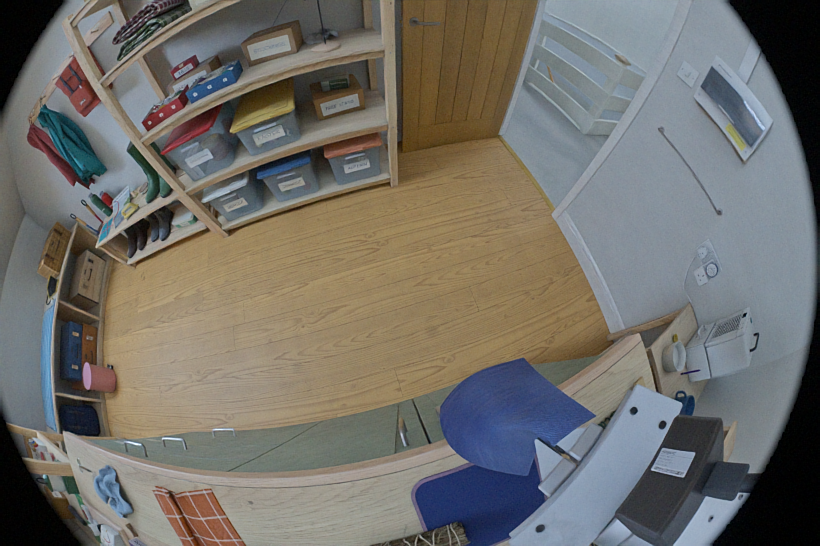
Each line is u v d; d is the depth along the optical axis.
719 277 0.413
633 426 0.088
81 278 0.985
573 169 1.684
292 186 1.330
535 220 1.460
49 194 0.548
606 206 1.019
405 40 0.951
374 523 0.207
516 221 1.456
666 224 0.672
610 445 0.091
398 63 1.203
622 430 0.092
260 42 0.689
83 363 0.785
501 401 0.208
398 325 1.208
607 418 0.233
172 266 1.366
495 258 1.351
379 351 1.155
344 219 1.475
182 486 0.197
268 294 1.281
